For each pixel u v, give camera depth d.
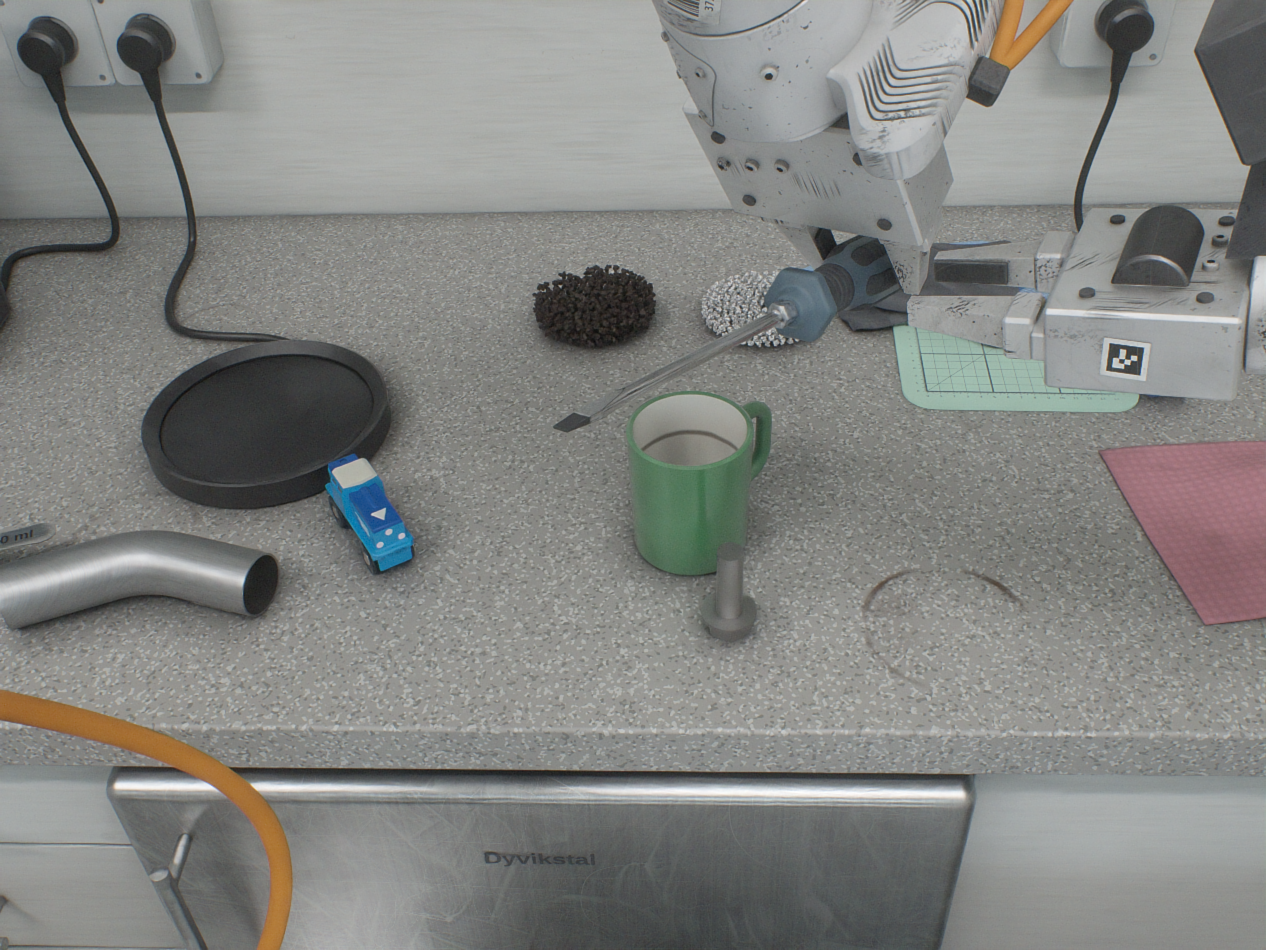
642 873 0.829
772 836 0.796
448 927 0.883
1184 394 0.474
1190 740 0.719
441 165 1.183
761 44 0.423
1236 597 0.793
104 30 1.064
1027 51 0.435
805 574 0.824
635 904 0.854
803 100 0.444
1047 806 0.832
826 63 0.435
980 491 0.880
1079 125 1.134
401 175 1.191
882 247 0.572
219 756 0.763
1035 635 0.777
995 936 0.939
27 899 0.956
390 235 1.182
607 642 0.785
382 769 0.797
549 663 0.774
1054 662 0.760
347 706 0.754
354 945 0.904
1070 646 0.770
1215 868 0.871
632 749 0.744
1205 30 0.422
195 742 0.755
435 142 1.168
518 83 1.128
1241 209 0.457
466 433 0.950
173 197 1.215
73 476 0.928
